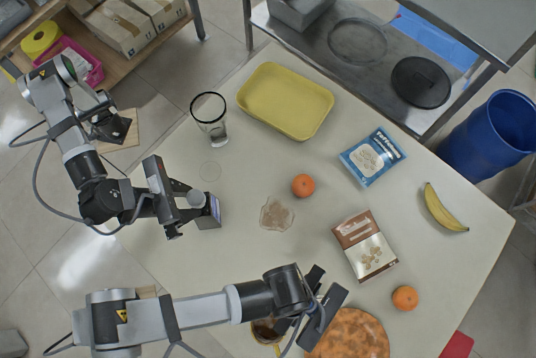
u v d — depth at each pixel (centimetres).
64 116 47.9
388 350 69.2
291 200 83.7
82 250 153.5
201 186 85.5
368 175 82.4
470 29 84.4
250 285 44.0
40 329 140.3
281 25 164.2
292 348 71.7
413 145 88.1
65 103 48.3
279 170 86.5
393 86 150.1
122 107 180.5
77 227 157.5
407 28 195.6
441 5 85.5
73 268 150.5
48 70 48.4
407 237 79.6
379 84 150.6
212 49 192.7
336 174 85.7
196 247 80.2
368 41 159.7
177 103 180.2
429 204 79.5
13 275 149.2
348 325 72.6
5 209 161.5
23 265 151.0
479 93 179.2
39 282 148.1
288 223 81.7
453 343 95.5
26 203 162.4
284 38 161.1
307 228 81.1
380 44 159.0
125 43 155.2
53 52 160.1
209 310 40.9
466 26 84.6
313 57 156.6
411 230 80.2
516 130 134.8
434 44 191.1
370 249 75.0
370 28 162.8
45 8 103.9
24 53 171.5
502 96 126.7
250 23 167.6
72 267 150.7
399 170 85.7
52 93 47.5
